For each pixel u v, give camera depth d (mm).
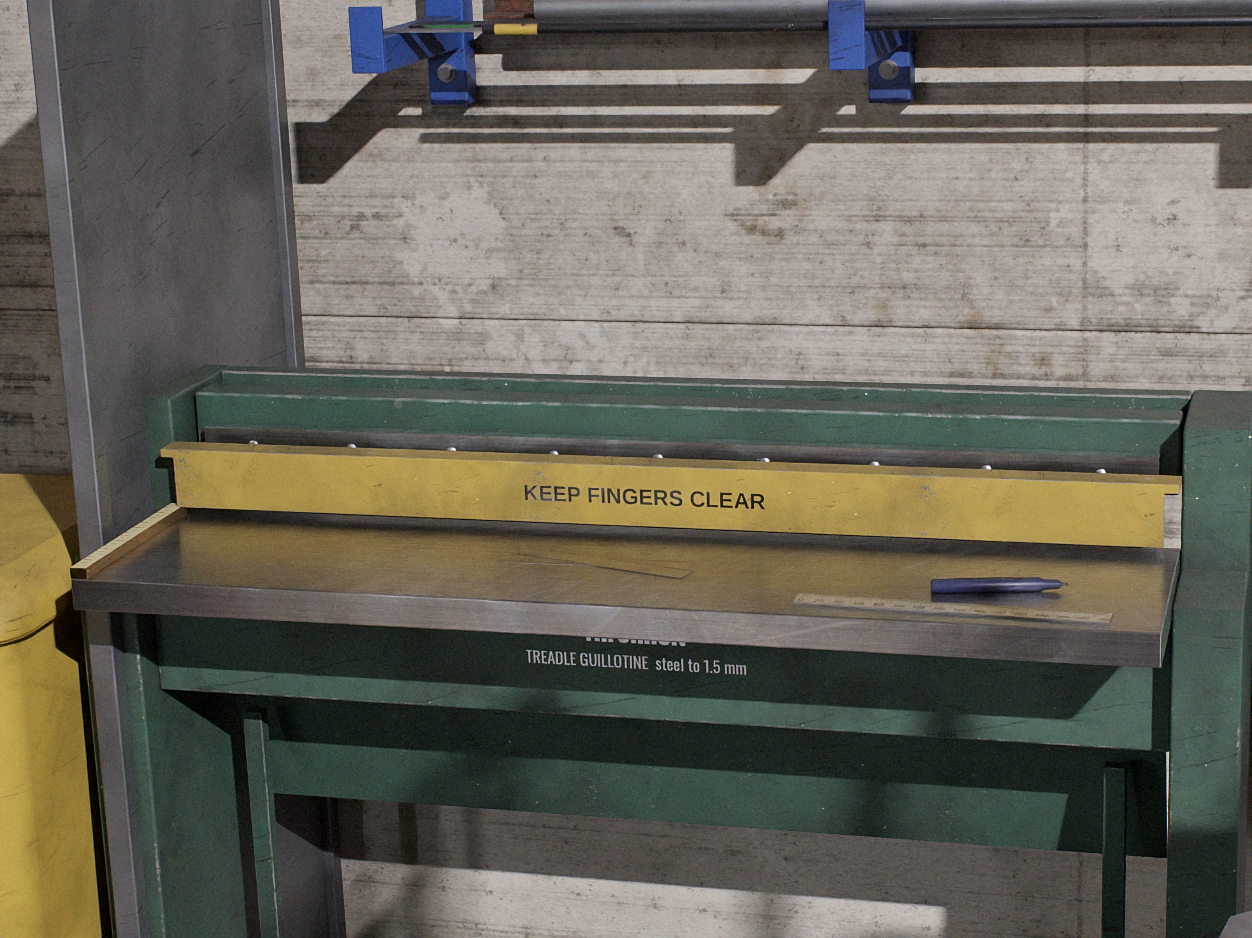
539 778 3037
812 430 2777
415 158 3245
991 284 3091
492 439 2856
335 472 2845
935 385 2838
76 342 2755
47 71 2681
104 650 2848
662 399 2844
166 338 2978
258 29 3200
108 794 2896
